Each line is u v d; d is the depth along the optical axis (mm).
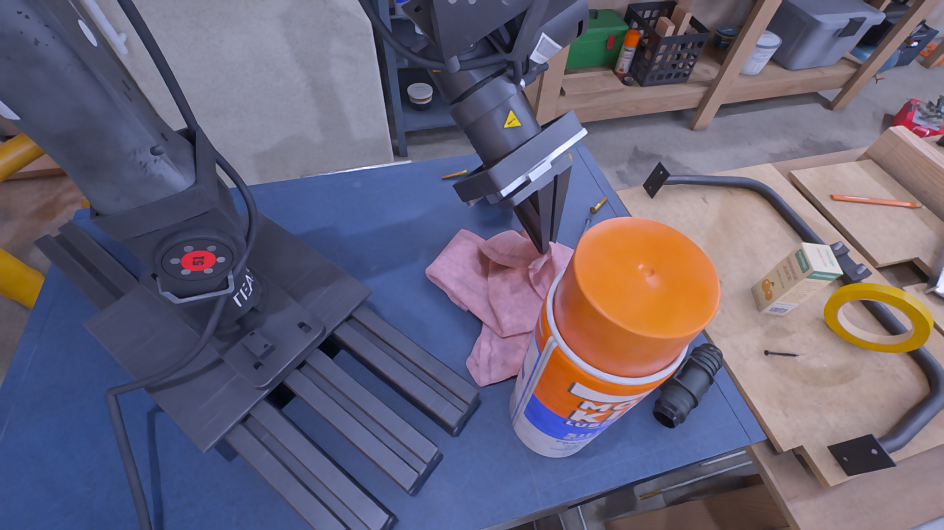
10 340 1354
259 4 1109
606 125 2172
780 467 535
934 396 549
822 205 780
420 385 365
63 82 193
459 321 448
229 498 343
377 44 1985
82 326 426
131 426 372
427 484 356
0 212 1660
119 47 1055
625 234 208
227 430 332
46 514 332
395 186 563
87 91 201
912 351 596
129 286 410
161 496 342
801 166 889
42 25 179
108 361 406
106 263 424
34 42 178
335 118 1435
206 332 329
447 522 340
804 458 524
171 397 344
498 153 323
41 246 433
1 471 348
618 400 228
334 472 322
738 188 795
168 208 257
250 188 552
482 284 465
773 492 526
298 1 1126
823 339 612
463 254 484
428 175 579
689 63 1996
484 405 397
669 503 1163
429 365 376
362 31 1230
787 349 599
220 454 362
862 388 570
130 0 230
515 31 296
